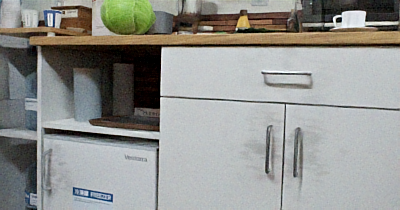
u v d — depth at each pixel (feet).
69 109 4.639
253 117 3.213
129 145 3.776
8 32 4.716
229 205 3.330
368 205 2.895
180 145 3.489
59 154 4.124
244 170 3.263
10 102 5.386
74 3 6.010
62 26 5.358
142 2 3.798
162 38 3.470
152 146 3.753
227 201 3.335
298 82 3.057
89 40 3.786
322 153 3.009
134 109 4.906
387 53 2.801
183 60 3.441
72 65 4.651
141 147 3.718
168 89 3.513
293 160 3.099
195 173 3.443
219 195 3.362
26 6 6.399
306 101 3.040
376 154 2.859
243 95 3.238
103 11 3.778
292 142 3.096
